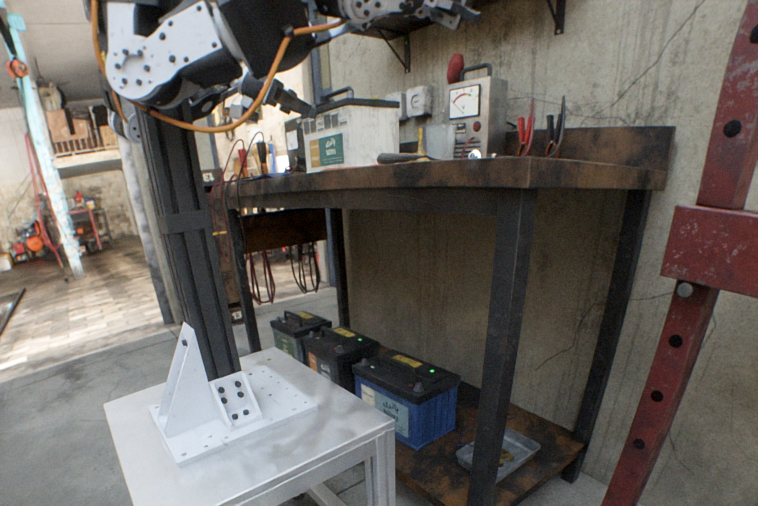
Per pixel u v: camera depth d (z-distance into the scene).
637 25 0.644
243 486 0.529
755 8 0.342
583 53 0.746
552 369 1.158
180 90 0.366
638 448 0.670
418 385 1.019
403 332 1.673
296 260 4.448
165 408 0.654
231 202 1.312
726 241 0.427
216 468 0.565
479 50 0.931
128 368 2.125
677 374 0.573
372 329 1.849
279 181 0.956
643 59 0.664
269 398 0.714
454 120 0.942
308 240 1.644
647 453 0.659
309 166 1.103
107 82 0.515
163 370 2.060
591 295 0.979
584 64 0.756
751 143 0.393
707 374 0.812
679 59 0.618
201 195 0.506
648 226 0.803
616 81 0.723
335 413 0.676
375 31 1.042
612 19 0.671
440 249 1.339
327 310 2.760
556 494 1.124
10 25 3.406
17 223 9.054
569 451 1.053
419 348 1.627
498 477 0.937
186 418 0.629
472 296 1.305
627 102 0.726
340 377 1.300
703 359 0.809
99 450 1.450
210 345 0.606
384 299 1.694
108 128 7.307
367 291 1.771
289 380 0.793
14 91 6.842
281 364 0.863
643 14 0.628
